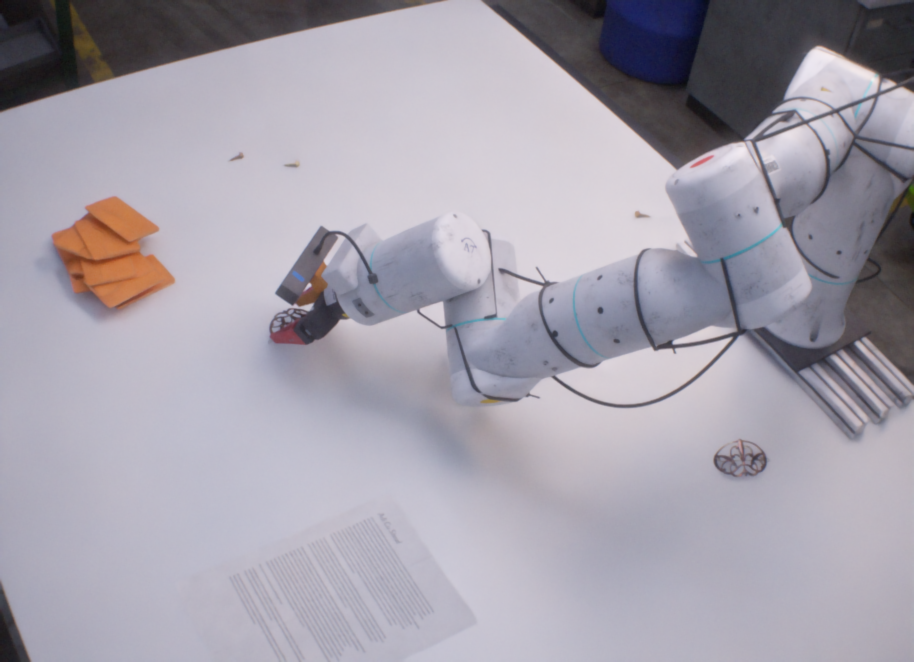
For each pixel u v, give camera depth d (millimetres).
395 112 1861
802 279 1039
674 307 1082
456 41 2060
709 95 3280
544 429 1391
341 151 1764
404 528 1260
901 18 2737
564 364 1202
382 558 1227
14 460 1256
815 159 1083
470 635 1168
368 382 1416
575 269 1618
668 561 1264
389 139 1802
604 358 1178
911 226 3024
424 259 1218
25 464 1255
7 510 1204
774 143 1072
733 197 1006
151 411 1339
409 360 1451
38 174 1650
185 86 1861
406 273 1239
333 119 1828
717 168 1002
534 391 1436
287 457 1314
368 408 1384
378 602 1185
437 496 1299
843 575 1269
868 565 1283
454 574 1223
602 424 1408
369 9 3636
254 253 1567
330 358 1438
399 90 1913
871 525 1329
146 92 1838
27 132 1727
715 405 1453
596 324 1136
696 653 1176
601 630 1188
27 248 1525
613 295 1115
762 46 2996
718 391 1472
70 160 1682
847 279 1425
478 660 1147
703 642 1187
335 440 1342
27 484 1235
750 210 1010
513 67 2013
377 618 1170
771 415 1450
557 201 1731
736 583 1249
